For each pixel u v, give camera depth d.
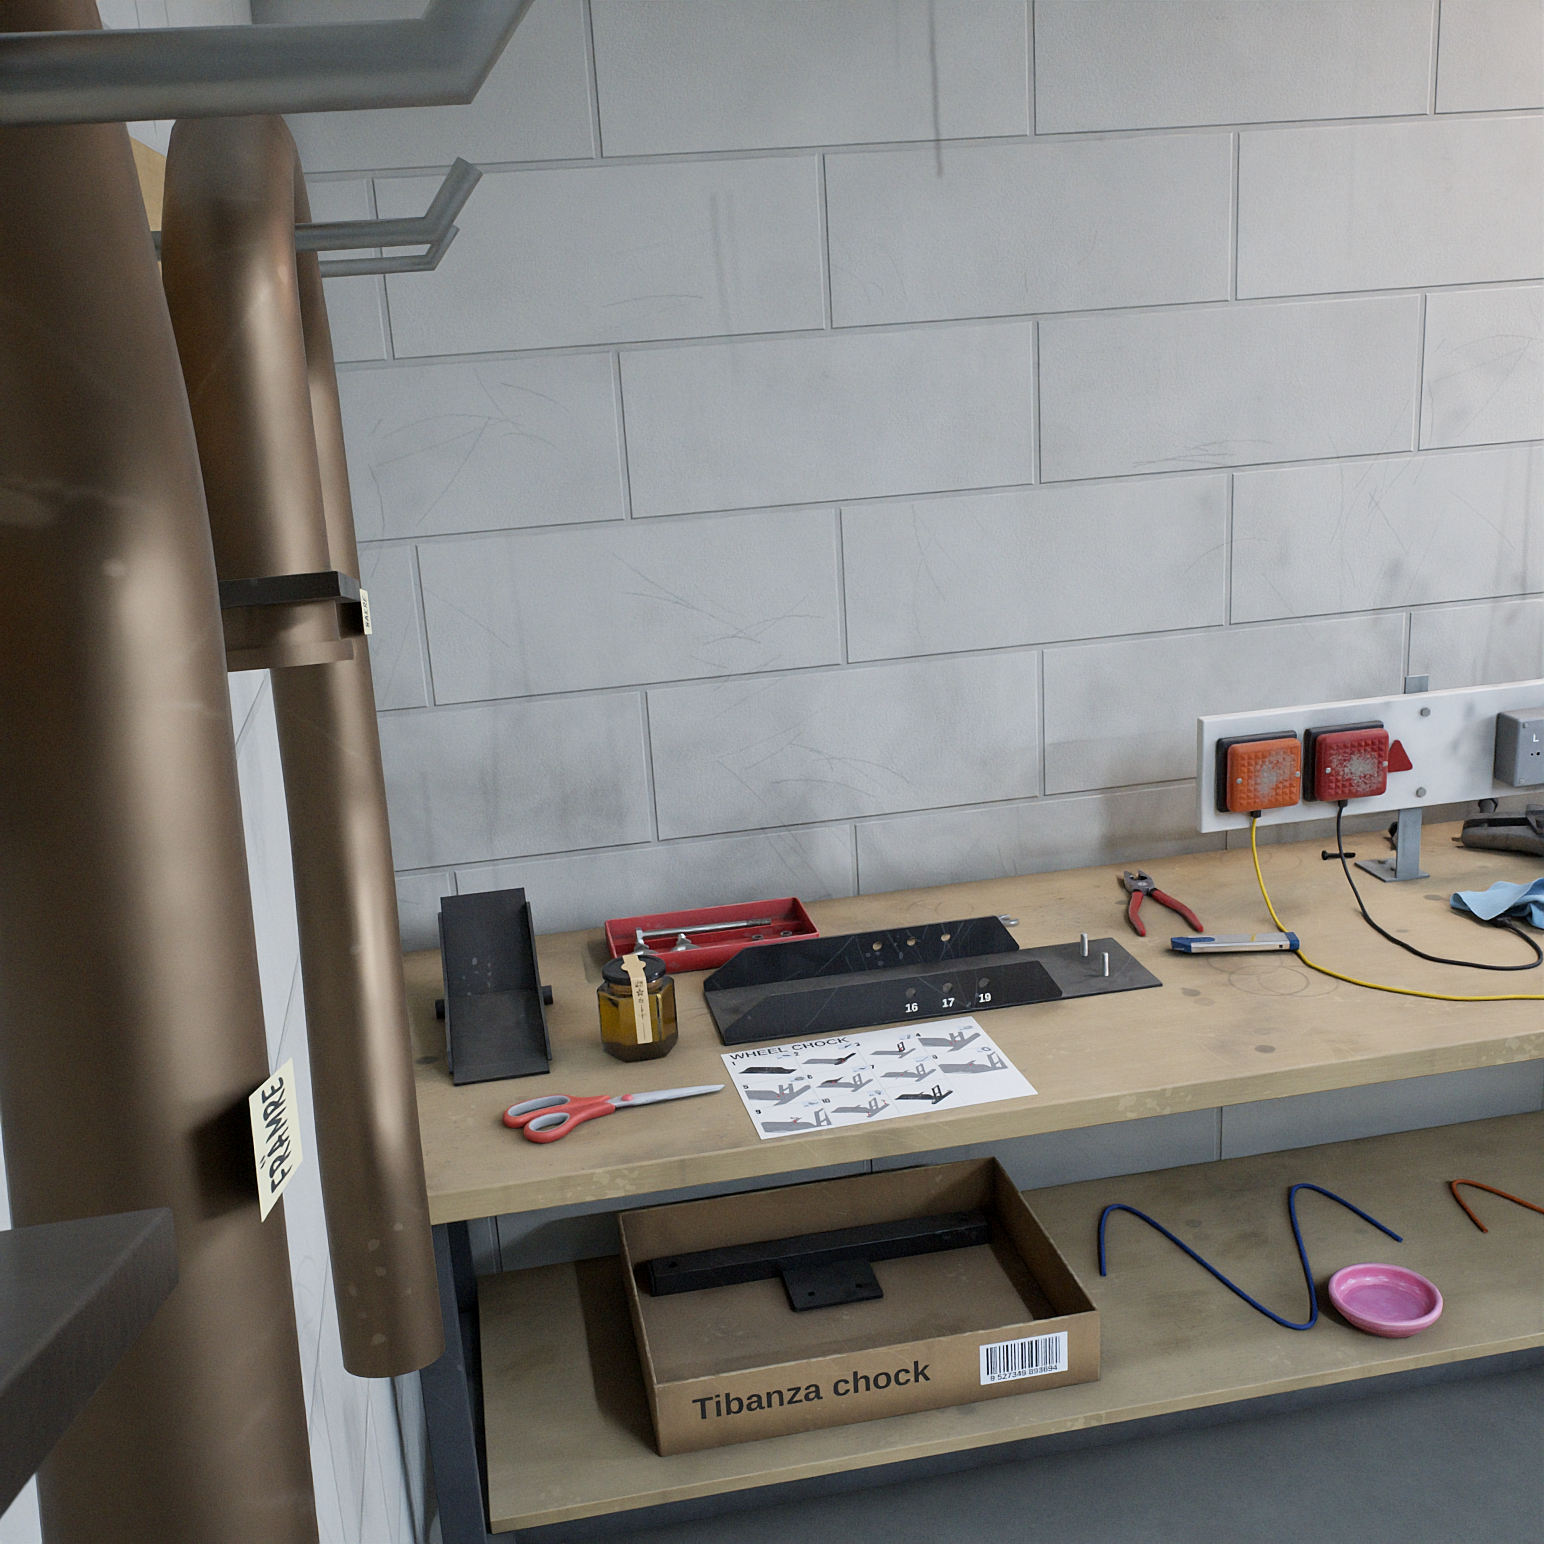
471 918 1.894
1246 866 2.138
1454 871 2.074
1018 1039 1.698
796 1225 2.153
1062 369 1.995
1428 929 1.904
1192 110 1.941
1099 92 1.917
